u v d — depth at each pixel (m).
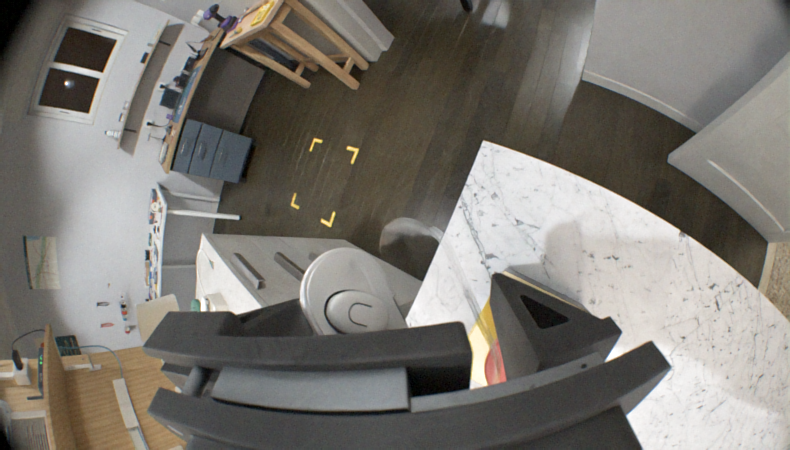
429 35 1.205
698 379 0.099
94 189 0.947
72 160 0.669
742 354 0.074
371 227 1.322
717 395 0.082
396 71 1.290
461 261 0.200
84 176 0.823
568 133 0.915
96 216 1.020
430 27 1.203
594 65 0.737
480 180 0.194
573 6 0.830
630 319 0.140
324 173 1.484
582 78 0.858
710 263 0.106
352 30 1.085
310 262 0.864
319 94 1.556
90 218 0.965
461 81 1.125
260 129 1.872
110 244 1.203
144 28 0.746
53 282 0.623
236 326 0.054
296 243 0.994
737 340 0.081
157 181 1.508
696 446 0.079
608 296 0.149
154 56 0.977
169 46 1.041
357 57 1.267
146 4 0.612
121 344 1.374
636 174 0.782
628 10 0.377
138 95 1.029
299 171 1.590
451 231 0.204
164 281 1.829
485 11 1.056
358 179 1.368
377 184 1.314
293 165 1.623
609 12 0.437
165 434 0.330
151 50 0.854
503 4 1.007
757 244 0.421
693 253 0.116
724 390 0.078
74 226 0.818
